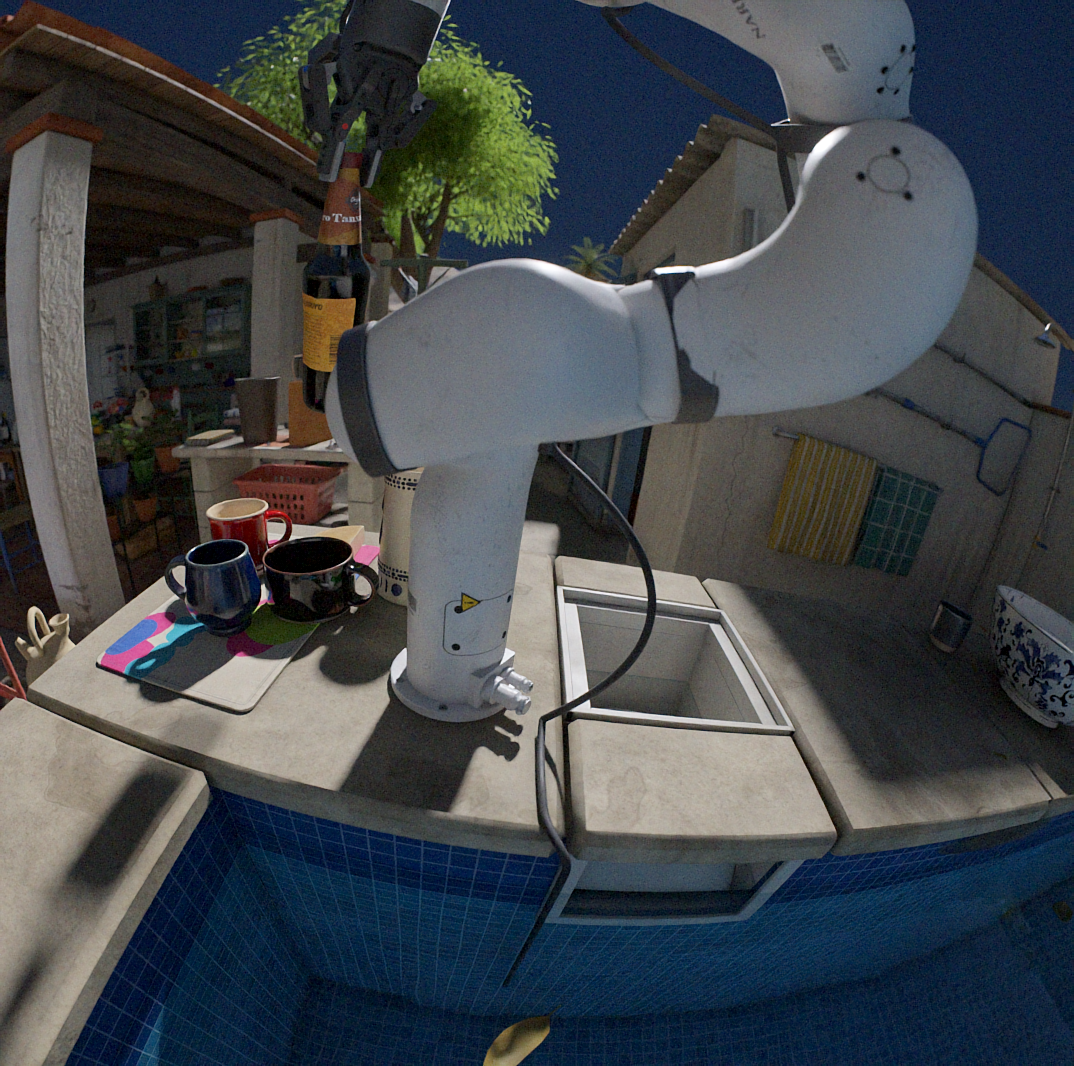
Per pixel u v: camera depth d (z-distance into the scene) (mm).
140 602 550
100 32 549
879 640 609
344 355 249
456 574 367
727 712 542
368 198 3489
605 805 346
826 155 94
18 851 225
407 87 245
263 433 1963
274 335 2865
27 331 1092
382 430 257
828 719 436
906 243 86
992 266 830
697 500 1722
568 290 172
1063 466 928
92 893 221
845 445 1478
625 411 227
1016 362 1013
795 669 524
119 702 387
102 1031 189
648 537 2279
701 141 1125
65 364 1275
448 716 417
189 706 399
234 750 362
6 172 867
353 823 346
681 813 336
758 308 155
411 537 386
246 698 415
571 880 374
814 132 133
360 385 247
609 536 3563
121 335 4764
